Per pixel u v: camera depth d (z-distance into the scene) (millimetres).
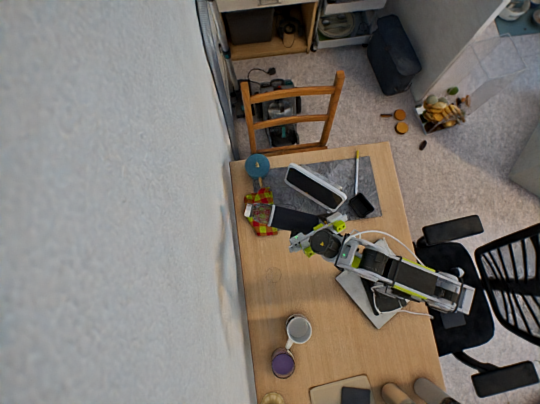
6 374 152
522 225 2024
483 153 2125
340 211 1272
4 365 152
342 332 1179
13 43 187
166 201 447
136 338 295
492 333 1458
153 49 486
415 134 2149
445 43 1761
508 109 2194
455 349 1442
